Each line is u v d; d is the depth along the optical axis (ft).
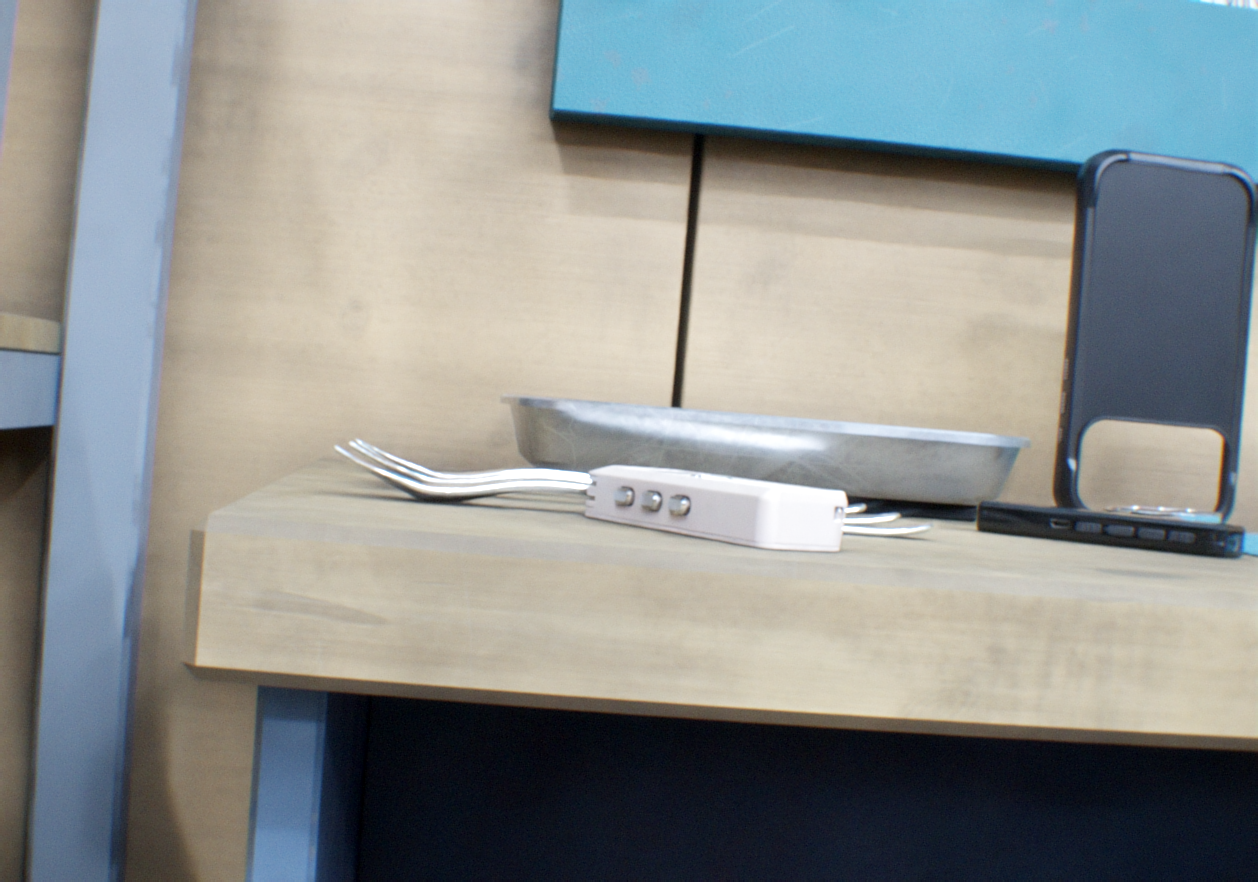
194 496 3.048
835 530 1.803
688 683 1.639
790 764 3.065
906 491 2.624
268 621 1.612
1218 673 1.674
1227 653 1.675
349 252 3.060
